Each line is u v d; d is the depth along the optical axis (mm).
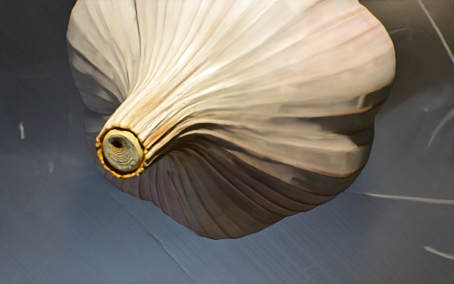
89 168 267
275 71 201
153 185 216
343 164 212
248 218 217
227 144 203
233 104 200
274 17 202
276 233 254
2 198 278
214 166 206
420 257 243
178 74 199
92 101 218
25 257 279
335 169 211
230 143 203
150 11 206
